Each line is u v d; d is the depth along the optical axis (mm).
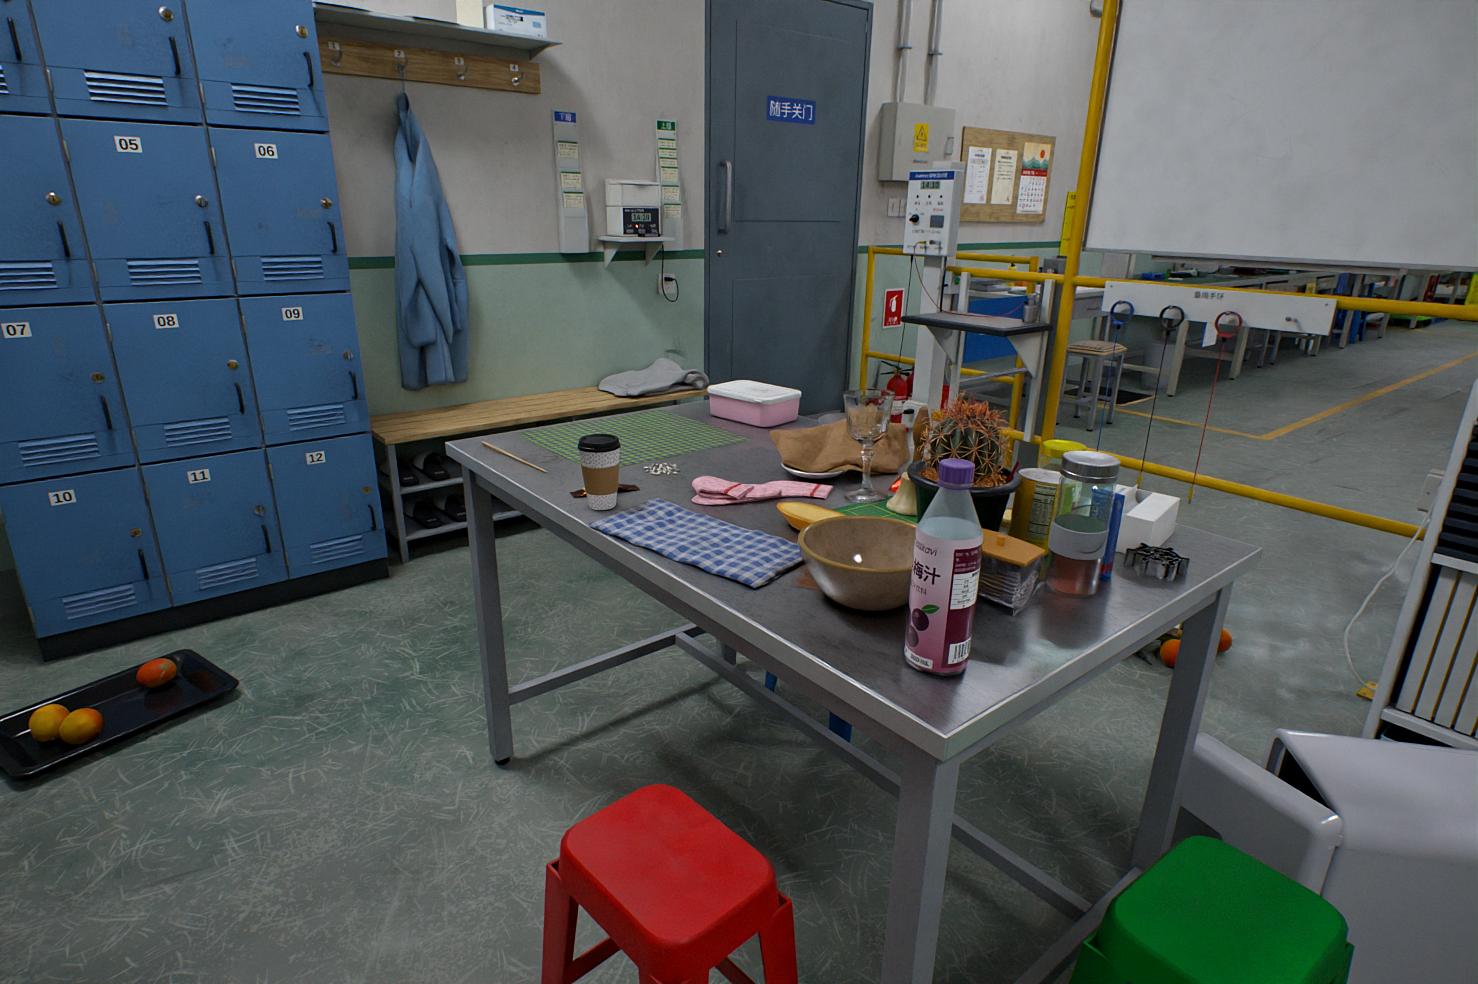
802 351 4216
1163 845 1315
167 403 2196
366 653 2275
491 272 3088
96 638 2264
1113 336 6214
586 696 2094
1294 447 4453
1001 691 804
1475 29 1788
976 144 4612
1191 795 1356
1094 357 4592
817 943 1402
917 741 760
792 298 4075
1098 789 1788
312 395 2416
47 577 2134
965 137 4538
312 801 1712
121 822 1646
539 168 3097
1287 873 1220
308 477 2470
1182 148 2283
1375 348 7858
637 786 1773
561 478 1404
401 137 2732
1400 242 1958
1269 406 5398
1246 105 2145
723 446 1607
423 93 2778
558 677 1868
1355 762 1304
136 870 1530
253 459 2363
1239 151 2178
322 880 1514
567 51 3046
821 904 1481
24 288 1953
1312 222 2085
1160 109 2307
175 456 2240
